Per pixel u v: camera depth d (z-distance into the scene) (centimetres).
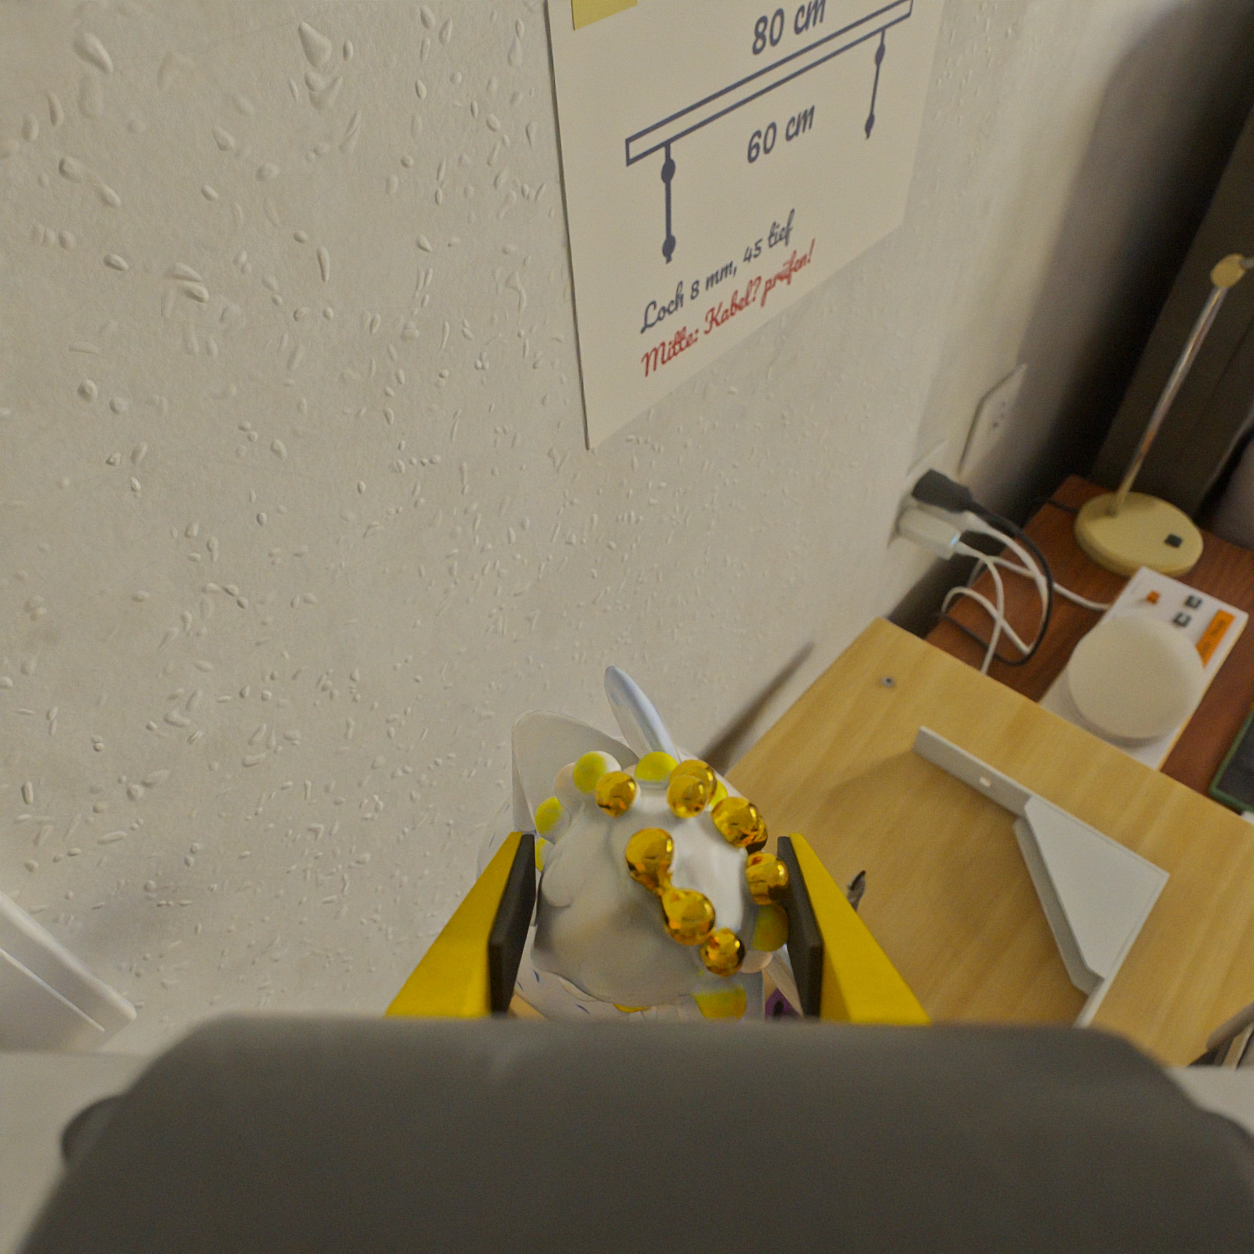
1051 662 92.2
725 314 34.5
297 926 33.2
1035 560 101.9
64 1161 6.1
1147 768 54.2
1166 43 77.0
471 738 35.9
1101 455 109.9
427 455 26.5
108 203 17.0
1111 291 104.7
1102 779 53.8
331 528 25.1
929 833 51.6
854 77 33.2
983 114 42.8
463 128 22.0
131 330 18.5
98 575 20.6
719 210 31.1
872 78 34.2
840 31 31.3
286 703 27.1
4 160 15.5
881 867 50.3
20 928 22.8
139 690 22.9
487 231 24.1
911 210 42.1
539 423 29.6
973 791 53.4
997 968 46.5
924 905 48.8
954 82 39.2
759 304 36.0
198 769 25.8
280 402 21.9
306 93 18.8
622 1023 5.2
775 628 56.0
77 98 15.9
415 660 30.8
